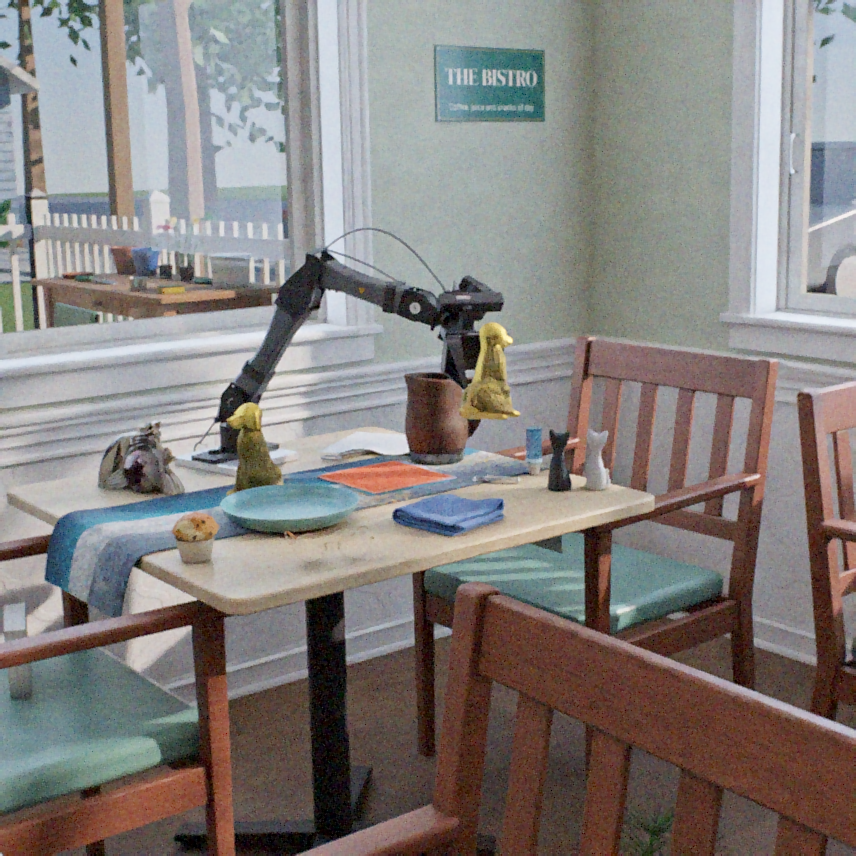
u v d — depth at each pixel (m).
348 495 2.405
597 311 4.069
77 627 2.014
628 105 3.854
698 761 1.149
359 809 2.851
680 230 3.768
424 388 2.697
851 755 1.025
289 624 3.544
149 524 2.319
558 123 3.884
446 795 1.409
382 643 3.743
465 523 2.243
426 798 2.895
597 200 4.004
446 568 2.980
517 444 3.962
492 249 3.797
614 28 3.854
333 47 3.396
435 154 3.623
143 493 2.557
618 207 3.941
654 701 1.191
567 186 3.941
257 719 3.322
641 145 3.837
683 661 3.644
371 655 3.716
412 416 2.719
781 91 3.538
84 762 2.067
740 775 1.112
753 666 2.967
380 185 3.526
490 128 3.729
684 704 1.163
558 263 3.963
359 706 3.391
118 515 2.386
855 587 2.578
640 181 3.859
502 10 3.695
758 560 3.707
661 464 3.945
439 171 3.640
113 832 2.075
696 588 2.859
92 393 3.088
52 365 2.998
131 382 3.146
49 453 3.048
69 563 2.305
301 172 3.527
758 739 1.097
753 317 3.569
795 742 1.068
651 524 4.010
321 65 3.448
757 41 3.463
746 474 2.866
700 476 3.832
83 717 2.212
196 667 2.149
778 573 3.658
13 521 3.027
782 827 1.083
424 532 2.256
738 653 2.947
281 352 2.715
